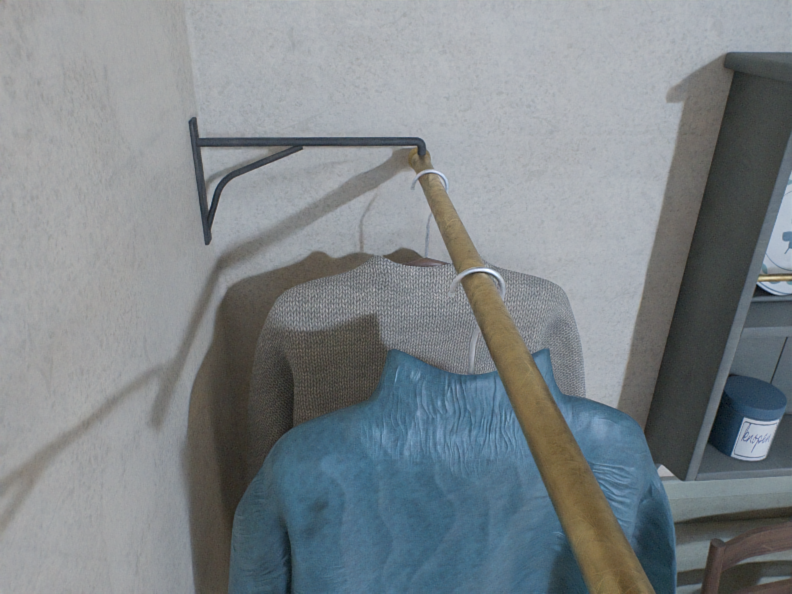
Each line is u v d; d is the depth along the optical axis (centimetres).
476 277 50.0
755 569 140.1
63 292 42.0
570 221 96.5
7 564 34.3
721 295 92.5
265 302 98.0
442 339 83.3
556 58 85.1
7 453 34.6
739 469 104.4
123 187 54.2
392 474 55.8
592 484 29.7
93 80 48.2
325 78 83.5
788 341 110.3
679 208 97.3
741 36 86.1
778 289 99.1
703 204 96.4
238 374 103.6
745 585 142.4
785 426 114.8
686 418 102.9
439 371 55.4
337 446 55.0
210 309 88.5
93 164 47.8
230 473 100.3
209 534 84.0
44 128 40.0
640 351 109.2
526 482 58.2
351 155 88.6
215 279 92.5
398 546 60.4
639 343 108.4
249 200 90.2
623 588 24.6
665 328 107.5
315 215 92.2
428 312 81.5
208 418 85.3
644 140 91.7
